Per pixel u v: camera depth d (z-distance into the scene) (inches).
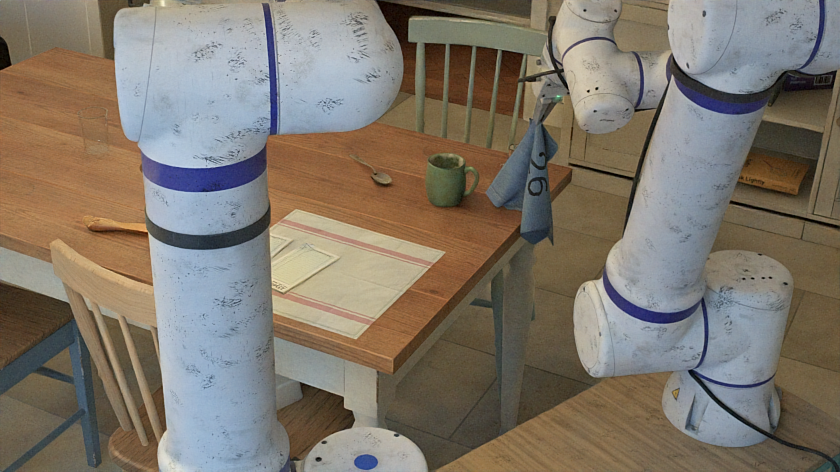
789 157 169.42
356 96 46.09
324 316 81.61
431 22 123.57
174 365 51.42
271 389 53.72
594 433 78.58
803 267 149.72
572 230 156.58
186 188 46.76
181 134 45.66
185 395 51.87
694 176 63.17
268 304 51.61
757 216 157.41
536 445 77.32
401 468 57.87
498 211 96.09
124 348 129.86
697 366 75.44
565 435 78.31
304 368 83.62
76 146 104.66
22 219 92.63
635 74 79.34
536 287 143.75
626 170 164.10
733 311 73.81
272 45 45.08
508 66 209.20
